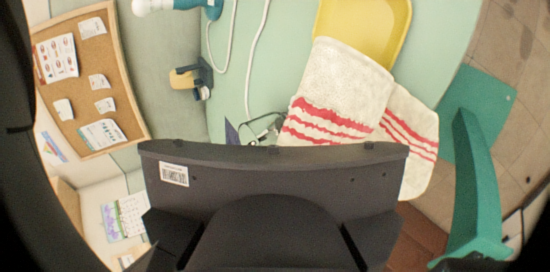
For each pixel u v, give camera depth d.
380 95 0.136
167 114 0.688
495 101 0.321
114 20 0.330
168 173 0.054
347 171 0.055
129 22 0.405
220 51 0.486
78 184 0.420
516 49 0.188
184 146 0.058
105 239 0.320
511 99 0.240
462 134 0.361
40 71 0.197
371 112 0.136
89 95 0.387
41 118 0.230
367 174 0.055
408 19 0.119
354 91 0.124
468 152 0.268
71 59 0.288
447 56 0.107
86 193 0.436
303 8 0.228
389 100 0.161
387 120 0.169
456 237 0.121
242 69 0.408
